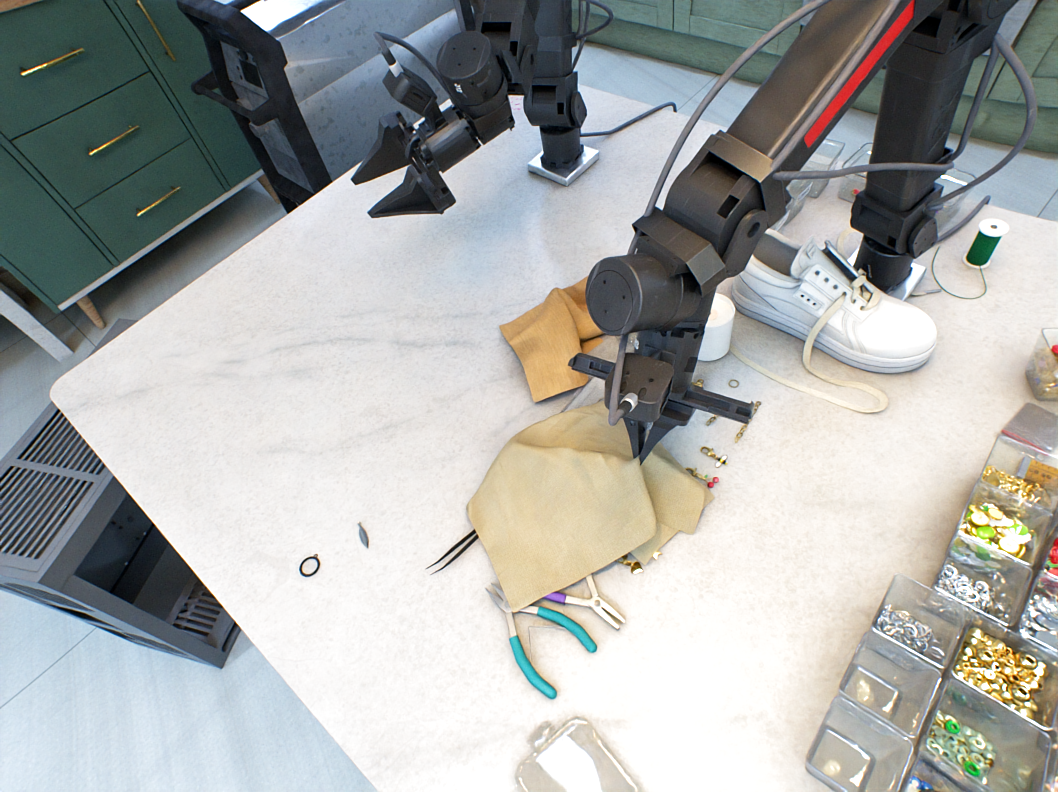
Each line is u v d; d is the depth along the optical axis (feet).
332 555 2.344
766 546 2.124
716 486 2.275
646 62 8.812
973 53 1.793
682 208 1.672
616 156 3.508
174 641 4.235
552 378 2.580
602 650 2.009
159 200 6.778
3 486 3.837
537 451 2.222
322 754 4.268
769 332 2.643
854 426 2.333
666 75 8.542
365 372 2.852
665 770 1.795
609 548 2.127
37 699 4.803
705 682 1.912
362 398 2.765
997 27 1.767
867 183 2.262
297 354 2.981
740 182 1.574
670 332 1.808
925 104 1.876
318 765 4.232
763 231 1.669
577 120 3.189
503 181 3.532
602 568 2.162
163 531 2.516
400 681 2.046
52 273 6.448
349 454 2.600
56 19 5.661
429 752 1.912
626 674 1.958
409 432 2.619
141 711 4.619
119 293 7.556
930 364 2.437
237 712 4.512
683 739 1.833
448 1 5.690
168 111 6.557
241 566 2.374
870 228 2.371
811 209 3.031
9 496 3.785
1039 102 6.230
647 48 8.809
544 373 2.597
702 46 8.246
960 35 1.837
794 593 2.023
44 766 4.525
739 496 2.241
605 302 1.690
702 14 7.817
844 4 1.530
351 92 5.416
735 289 2.676
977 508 1.950
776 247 2.609
